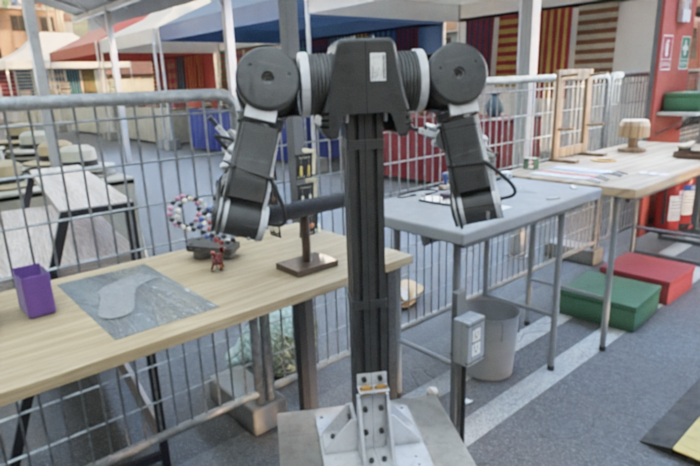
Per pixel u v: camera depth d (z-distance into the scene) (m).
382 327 1.000
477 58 0.887
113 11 8.747
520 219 1.723
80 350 0.929
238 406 1.841
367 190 0.928
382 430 1.044
